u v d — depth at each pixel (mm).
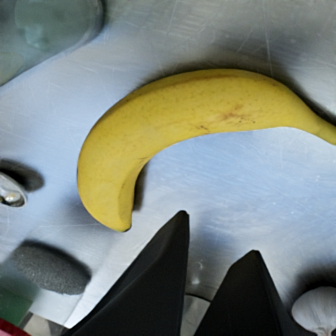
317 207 213
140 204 256
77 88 207
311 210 216
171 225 96
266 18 151
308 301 243
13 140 252
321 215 216
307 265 250
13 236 343
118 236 288
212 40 166
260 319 85
